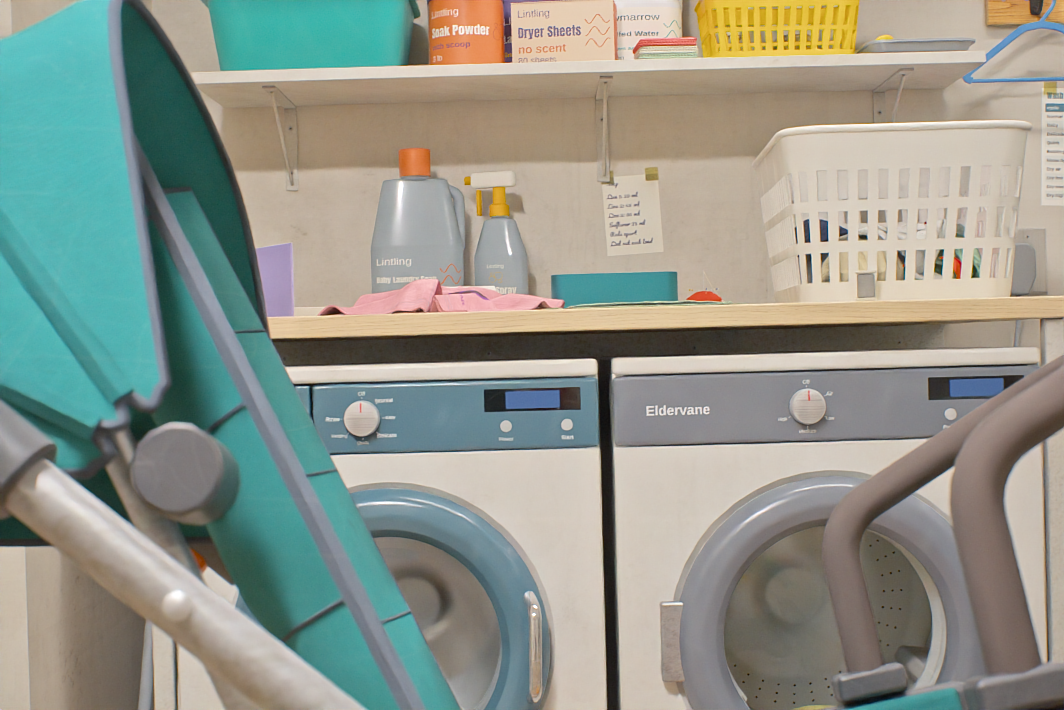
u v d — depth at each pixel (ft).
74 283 2.226
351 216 10.284
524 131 10.276
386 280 9.852
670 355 8.930
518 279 9.913
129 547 1.943
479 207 10.037
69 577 8.193
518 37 9.535
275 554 2.351
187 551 2.354
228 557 2.446
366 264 10.284
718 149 10.269
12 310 2.212
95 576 1.952
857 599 3.247
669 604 7.955
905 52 9.358
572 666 8.049
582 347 10.198
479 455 8.050
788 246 8.702
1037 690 2.213
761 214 10.268
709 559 7.917
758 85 9.957
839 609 3.257
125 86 2.299
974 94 10.258
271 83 9.400
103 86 2.293
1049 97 10.251
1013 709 2.212
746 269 10.269
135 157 2.278
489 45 9.491
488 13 9.490
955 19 10.258
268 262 8.609
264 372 3.186
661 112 10.271
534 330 7.983
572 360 8.041
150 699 9.425
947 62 9.310
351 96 9.962
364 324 7.986
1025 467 8.033
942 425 8.022
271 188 10.287
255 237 10.288
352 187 10.284
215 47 10.288
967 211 8.216
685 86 9.924
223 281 3.227
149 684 9.435
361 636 2.295
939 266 8.627
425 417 8.038
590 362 8.034
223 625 1.927
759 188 9.716
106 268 2.237
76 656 8.272
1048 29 10.255
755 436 8.028
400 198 9.880
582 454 8.047
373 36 9.362
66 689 8.083
